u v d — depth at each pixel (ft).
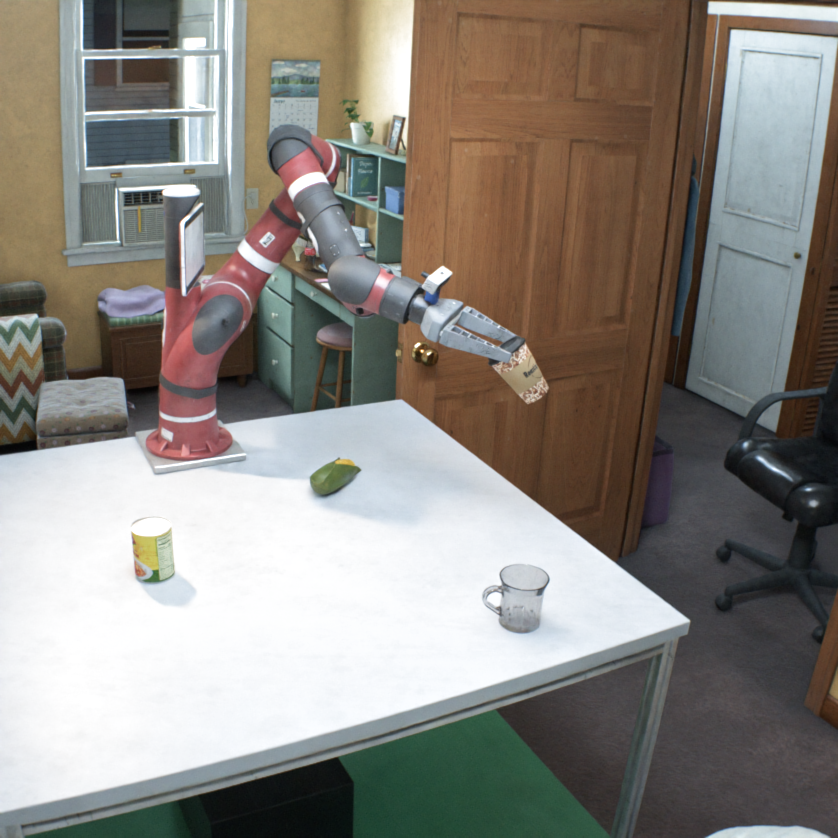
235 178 16.422
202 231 7.092
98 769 4.056
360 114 15.476
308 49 16.237
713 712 8.848
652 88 9.247
